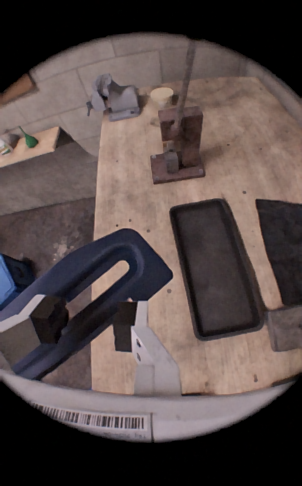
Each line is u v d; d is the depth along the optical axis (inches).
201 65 30.04
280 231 15.47
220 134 22.09
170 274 3.83
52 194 62.33
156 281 3.81
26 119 36.48
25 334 2.79
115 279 16.58
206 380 12.40
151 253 3.93
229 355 12.86
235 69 30.33
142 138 23.72
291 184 17.83
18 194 59.93
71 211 65.33
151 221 18.45
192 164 19.44
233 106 24.21
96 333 2.70
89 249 4.01
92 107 26.19
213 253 16.10
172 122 14.56
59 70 28.39
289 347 11.43
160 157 21.07
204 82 27.93
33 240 62.83
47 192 61.02
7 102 31.47
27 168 49.96
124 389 12.89
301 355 11.78
